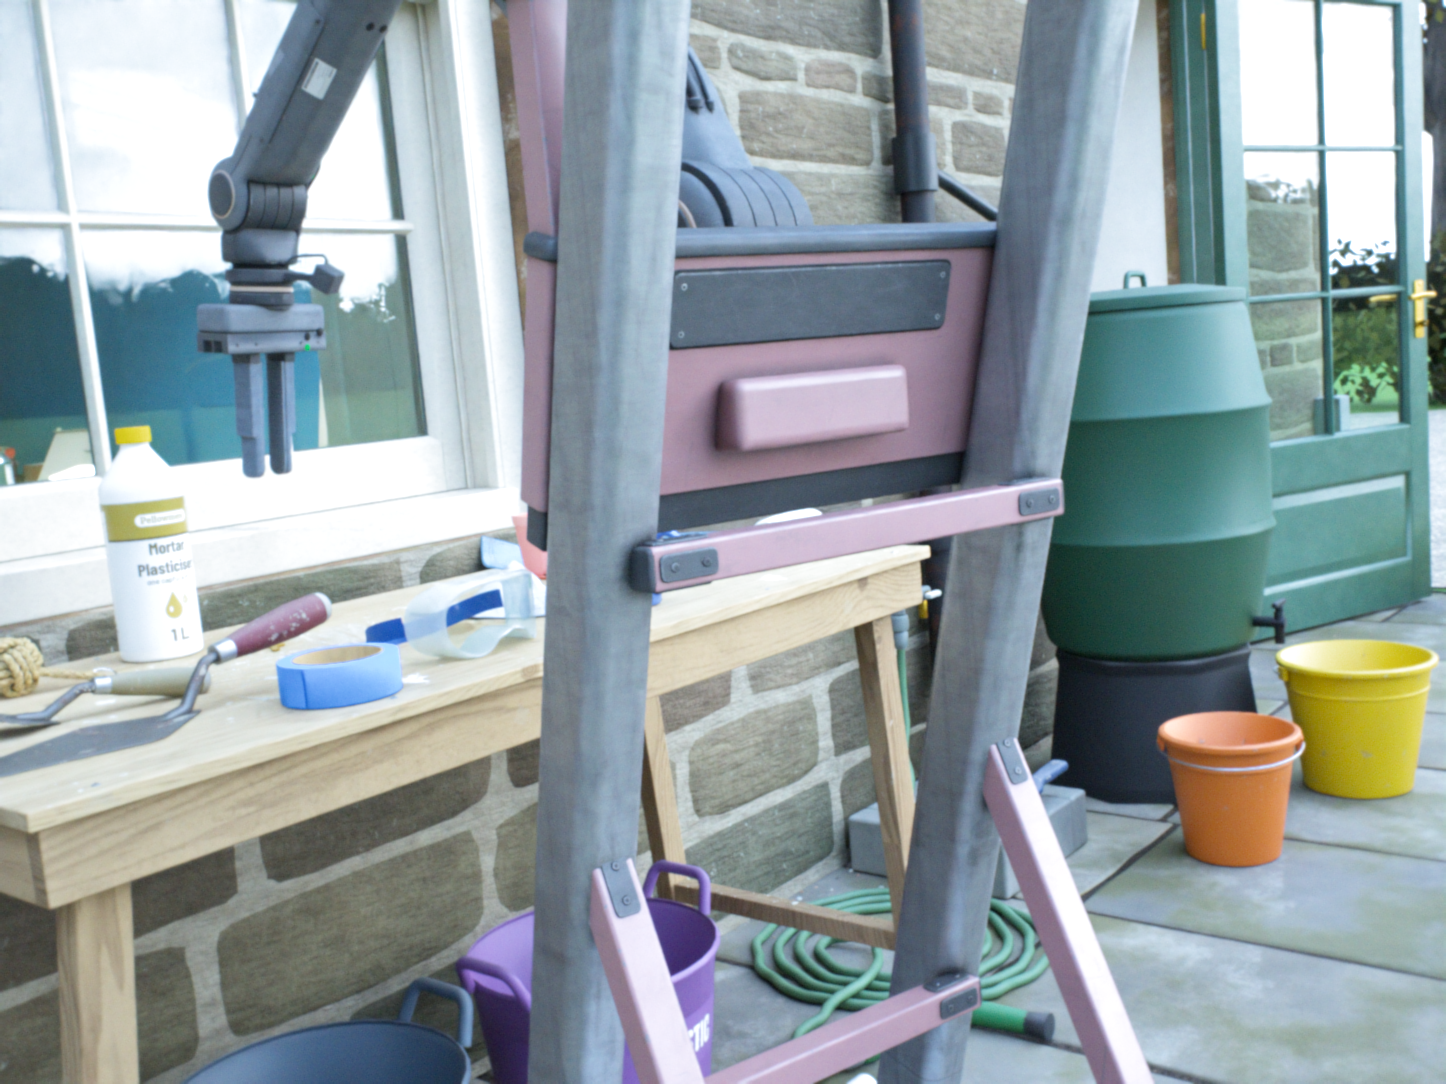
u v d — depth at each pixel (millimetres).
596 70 806
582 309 856
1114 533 2959
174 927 1725
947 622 1191
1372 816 2864
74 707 1320
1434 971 2182
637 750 958
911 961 1292
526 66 878
